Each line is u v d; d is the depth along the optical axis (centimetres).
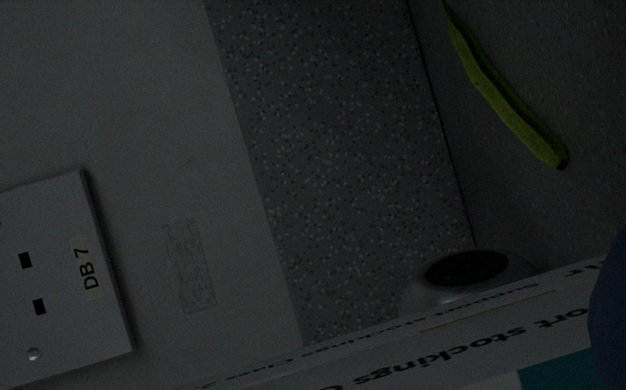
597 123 30.9
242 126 51.5
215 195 53.4
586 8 29.1
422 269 40.9
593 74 30.0
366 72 51.9
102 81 52.9
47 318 51.9
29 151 52.6
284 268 51.8
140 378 53.3
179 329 53.4
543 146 34.8
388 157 52.1
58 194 51.8
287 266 51.8
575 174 34.2
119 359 53.2
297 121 51.7
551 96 34.3
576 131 32.9
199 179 53.4
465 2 41.4
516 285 22.1
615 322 6.3
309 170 51.8
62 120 52.7
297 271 51.9
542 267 41.6
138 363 53.3
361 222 52.1
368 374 13.7
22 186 51.8
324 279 52.0
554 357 12.4
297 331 53.9
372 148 52.0
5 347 51.8
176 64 53.1
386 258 52.2
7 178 52.6
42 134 52.7
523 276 39.0
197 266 53.4
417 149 52.2
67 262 51.9
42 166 52.7
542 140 34.9
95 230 52.0
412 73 52.1
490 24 38.9
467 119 46.8
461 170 51.1
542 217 39.5
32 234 51.7
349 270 52.1
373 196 52.1
